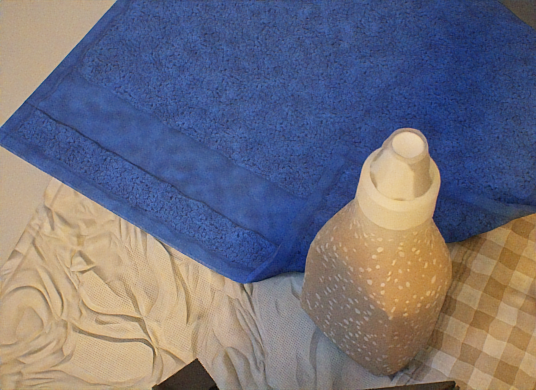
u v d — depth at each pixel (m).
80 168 0.763
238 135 0.779
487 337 0.721
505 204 0.747
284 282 0.735
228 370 0.707
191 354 0.711
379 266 0.617
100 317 0.720
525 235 0.755
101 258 0.738
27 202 0.756
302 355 0.713
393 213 0.580
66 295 0.726
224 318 0.722
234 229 0.746
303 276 0.737
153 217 0.748
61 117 0.782
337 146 0.778
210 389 0.577
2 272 0.731
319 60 0.809
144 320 0.720
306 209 0.743
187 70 0.802
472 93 0.800
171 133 0.778
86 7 0.831
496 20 0.830
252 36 0.817
